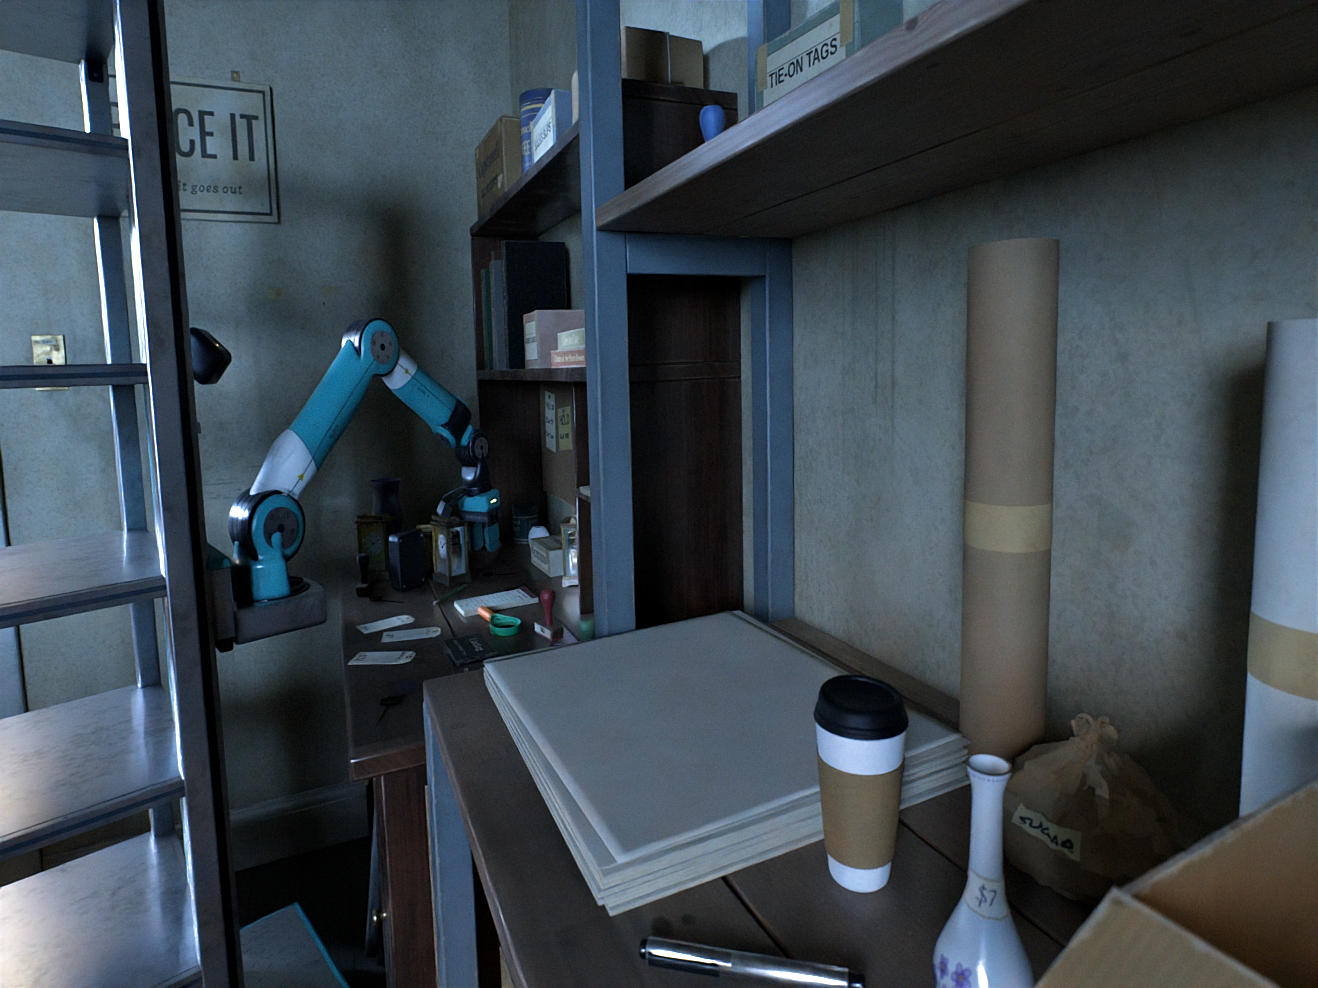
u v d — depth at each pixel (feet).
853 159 2.058
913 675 2.850
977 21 1.239
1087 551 2.155
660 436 3.715
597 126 2.972
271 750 7.401
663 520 3.757
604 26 2.953
